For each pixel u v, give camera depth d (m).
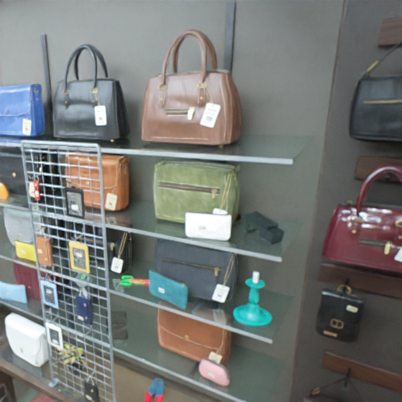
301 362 1.399
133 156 1.544
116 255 1.551
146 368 1.885
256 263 1.381
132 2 1.347
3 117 1.670
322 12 1.044
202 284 1.346
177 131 1.197
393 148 1.046
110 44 1.448
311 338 1.349
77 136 1.438
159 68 1.365
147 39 1.357
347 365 1.287
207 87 1.119
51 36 1.595
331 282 1.234
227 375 1.325
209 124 1.132
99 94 1.342
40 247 1.524
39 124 1.603
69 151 1.736
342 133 1.104
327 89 1.092
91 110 1.368
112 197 1.456
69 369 1.897
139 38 1.373
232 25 1.177
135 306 1.797
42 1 1.567
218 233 1.186
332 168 1.147
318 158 1.160
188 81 1.151
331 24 1.041
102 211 1.331
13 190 1.782
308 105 1.132
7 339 2.208
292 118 1.167
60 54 1.597
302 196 1.220
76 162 1.518
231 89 1.108
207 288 1.339
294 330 1.376
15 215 1.828
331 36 1.049
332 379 1.351
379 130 0.968
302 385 1.425
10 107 1.618
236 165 1.312
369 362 1.259
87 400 1.667
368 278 1.167
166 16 1.293
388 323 1.190
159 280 1.377
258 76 1.186
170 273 1.399
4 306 2.477
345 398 1.345
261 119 1.220
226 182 1.184
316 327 1.240
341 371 1.305
